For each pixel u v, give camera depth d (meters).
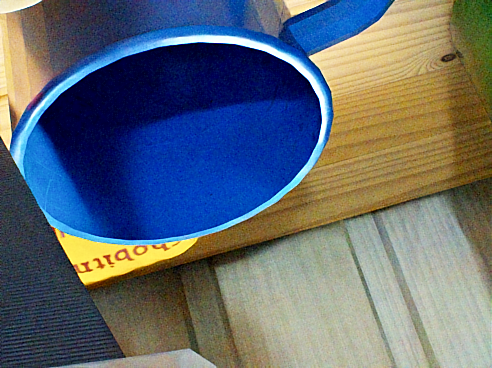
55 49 0.244
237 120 0.311
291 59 0.248
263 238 0.477
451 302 0.474
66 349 0.063
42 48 0.248
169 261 0.473
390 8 0.375
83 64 0.233
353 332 0.472
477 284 0.477
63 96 0.313
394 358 0.469
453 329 0.466
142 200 0.303
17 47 0.260
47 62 0.244
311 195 0.458
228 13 0.243
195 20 0.238
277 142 0.297
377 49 0.391
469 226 0.495
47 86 0.237
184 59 0.333
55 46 0.244
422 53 0.399
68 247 0.381
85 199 0.293
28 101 0.246
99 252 0.382
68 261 0.070
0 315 0.067
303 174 0.287
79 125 0.311
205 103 0.321
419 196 0.480
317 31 0.257
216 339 0.487
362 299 0.481
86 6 0.245
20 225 0.076
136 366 0.055
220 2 0.245
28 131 0.246
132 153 0.313
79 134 0.308
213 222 0.299
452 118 0.438
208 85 0.324
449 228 0.496
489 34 0.354
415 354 0.469
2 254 0.073
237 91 0.315
